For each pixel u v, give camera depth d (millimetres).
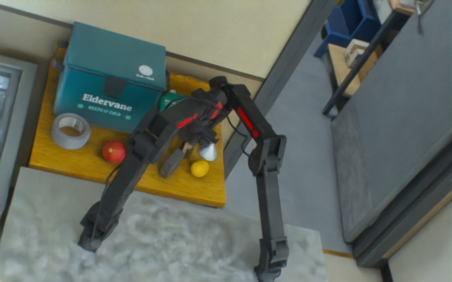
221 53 2237
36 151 1872
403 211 3049
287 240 1838
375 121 3479
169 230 1880
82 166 1900
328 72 4466
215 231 1945
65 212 1782
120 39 1999
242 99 1911
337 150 3835
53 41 2161
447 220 2944
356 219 3341
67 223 1761
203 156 2115
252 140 3666
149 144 1542
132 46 1999
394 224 3093
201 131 1904
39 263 1650
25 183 1796
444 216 2970
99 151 1965
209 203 2021
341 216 3531
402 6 3511
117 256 1752
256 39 2199
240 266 1893
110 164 1947
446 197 2938
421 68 3181
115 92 1918
